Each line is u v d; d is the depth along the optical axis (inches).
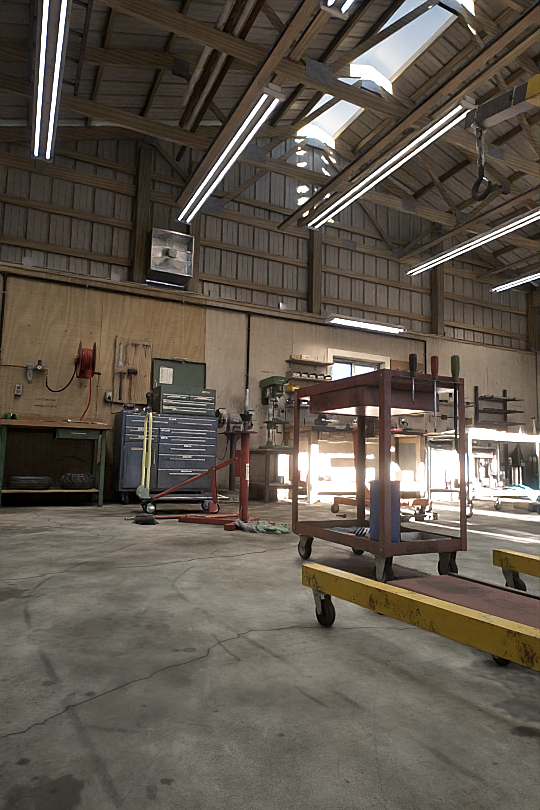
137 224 235.75
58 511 175.40
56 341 215.38
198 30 149.48
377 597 52.08
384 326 270.25
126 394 225.28
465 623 43.39
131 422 207.11
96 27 182.02
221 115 207.57
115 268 236.46
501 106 61.45
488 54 150.71
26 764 31.86
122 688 42.61
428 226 328.10
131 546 110.27
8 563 90.22
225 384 247.99
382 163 188.47
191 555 101.66
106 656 49.35
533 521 179.34
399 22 186.47
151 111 240.83
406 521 170.01
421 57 237.90
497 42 146.36
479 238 248.93
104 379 222.81
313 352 272.09
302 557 100.55
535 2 134.42
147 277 238.89
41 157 188.01
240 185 266.10
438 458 269.92
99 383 221.73
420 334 306.48
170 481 212.18
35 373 210.72
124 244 239.38
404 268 315.78
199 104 185.23
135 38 192.25
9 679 43.82
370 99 177.00
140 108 236.62
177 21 146.71
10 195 217.73
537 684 45.32
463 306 336.67
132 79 214.76
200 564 93.23
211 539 122.38
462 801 29.34
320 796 29.48
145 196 238.59
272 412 247.82
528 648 38.72
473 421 320.76
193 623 59.83
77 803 28.40
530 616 53.44
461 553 111.27
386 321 305.81
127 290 230.59
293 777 31.19
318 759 33.14
